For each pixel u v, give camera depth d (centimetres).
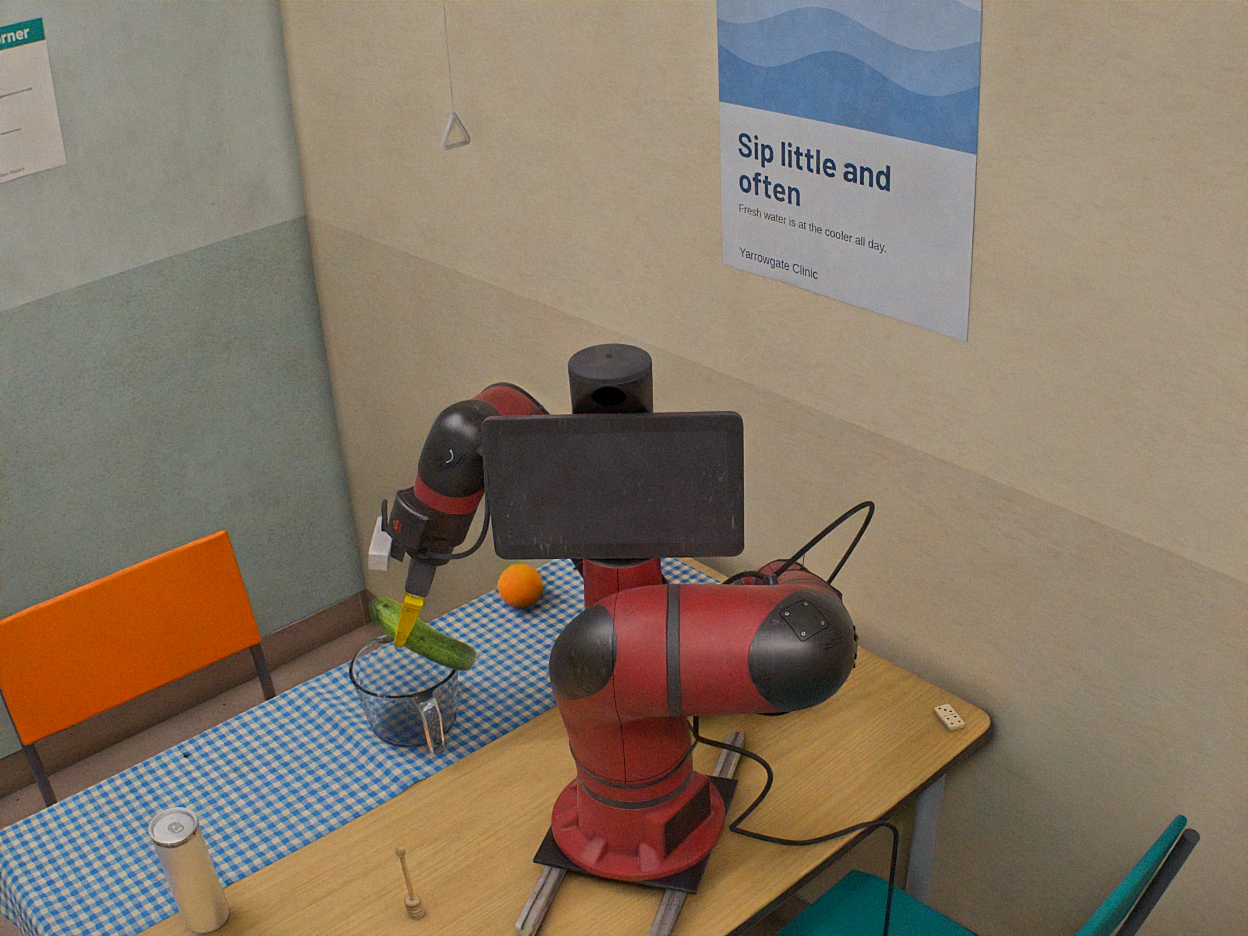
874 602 186.8
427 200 238.5
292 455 296.5
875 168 158.4
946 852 193.7
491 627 197.1
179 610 204.2
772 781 148.9
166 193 253.5
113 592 196.6
